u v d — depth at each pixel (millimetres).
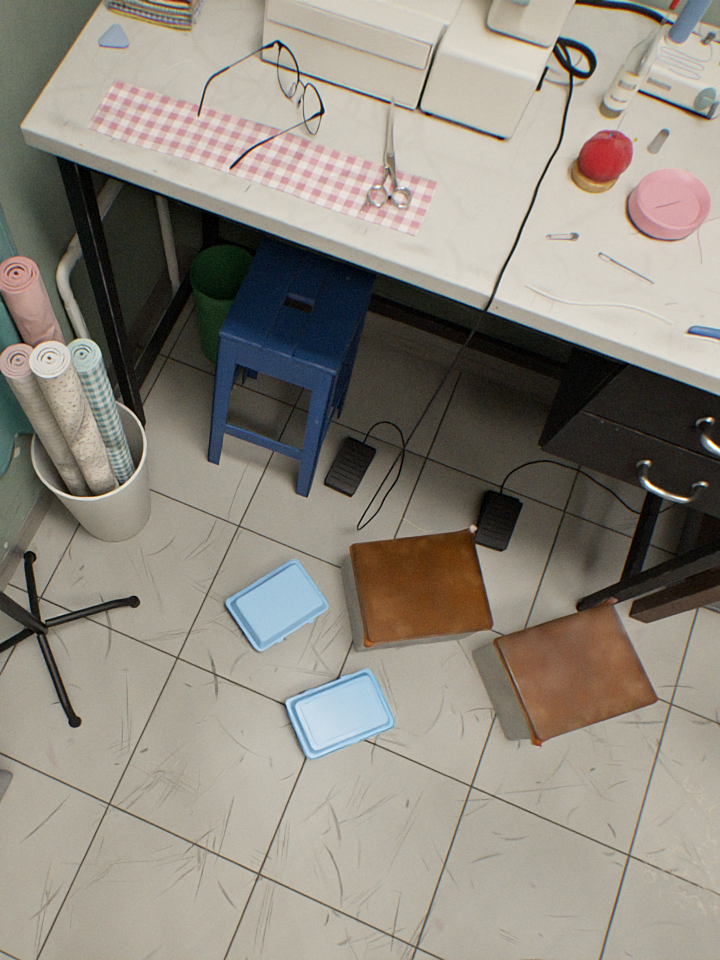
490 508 1417
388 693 1367
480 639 1395
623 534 1454
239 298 1071
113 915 1263
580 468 1491
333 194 740
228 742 1342
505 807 1311
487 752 1337
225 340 1070
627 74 719
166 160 752
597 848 1293
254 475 1487
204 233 1410
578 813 1309
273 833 1300
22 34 803
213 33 799
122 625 1402
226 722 1352
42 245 1027
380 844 1294
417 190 741
